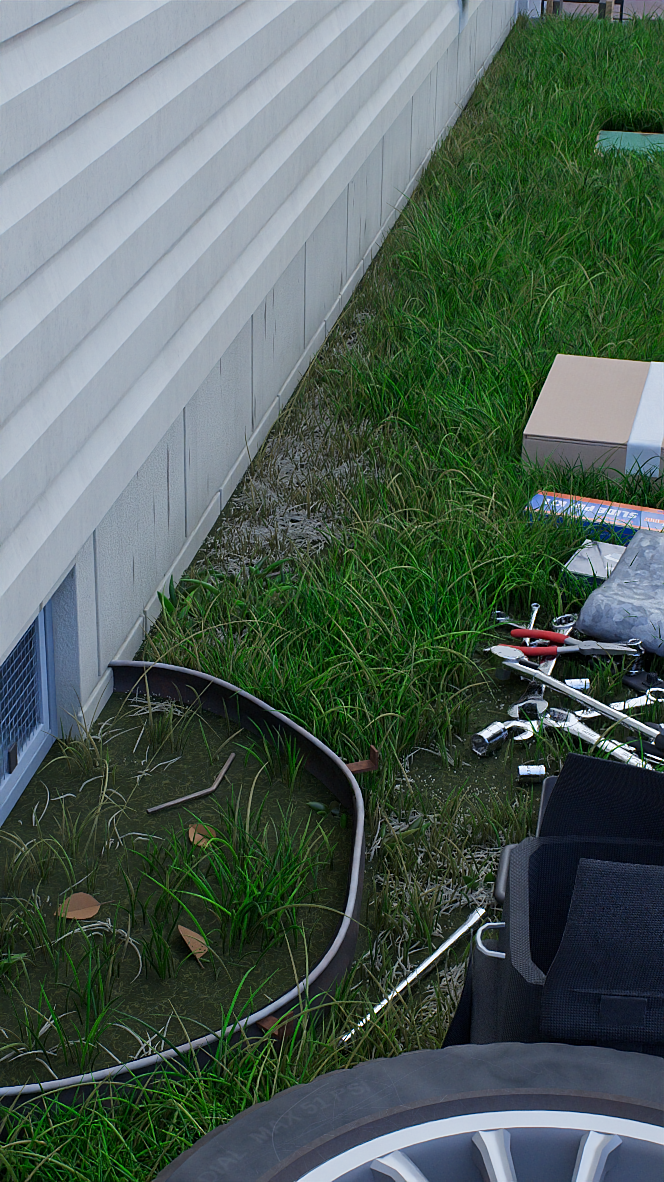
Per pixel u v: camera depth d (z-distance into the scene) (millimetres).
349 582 2555
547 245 3933
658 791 1639
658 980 1493
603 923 1481
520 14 6399
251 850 1973
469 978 1638
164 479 2519
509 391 3140
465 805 2151
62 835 2059
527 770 2179
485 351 3225
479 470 2907
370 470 2954
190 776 2196
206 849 2064
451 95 5084
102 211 2135
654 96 5132
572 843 1686
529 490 2806
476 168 4568
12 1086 1630
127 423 2325
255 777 2049
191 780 2189
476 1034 1591
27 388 1942
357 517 2671
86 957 1892
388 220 4210
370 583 2500
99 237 2157
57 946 1907
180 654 2402
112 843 2072
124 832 2091
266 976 1870
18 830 2091
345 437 3104
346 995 1776
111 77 2121
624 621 2418
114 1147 1548
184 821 2112
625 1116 1376
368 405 3168
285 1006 1759
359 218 3833
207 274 2636
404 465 2977
